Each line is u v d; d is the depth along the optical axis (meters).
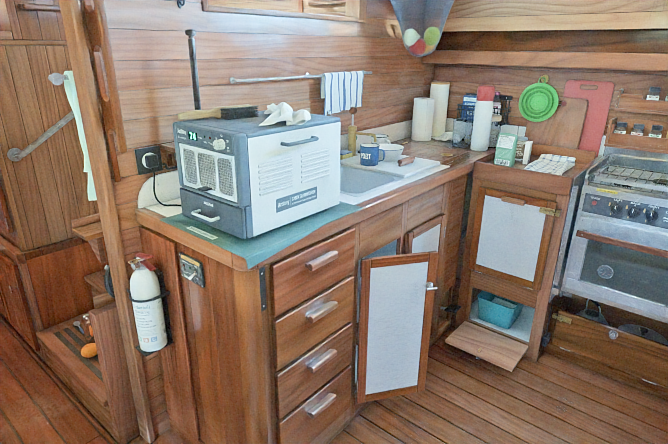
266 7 3.535
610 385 2.129
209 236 1.296
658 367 2.005
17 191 1.965
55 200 2.088
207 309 1.407
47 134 1.939
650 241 1.813
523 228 2.113
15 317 2.330
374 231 1.687
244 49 1.701
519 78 2.498
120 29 1.350
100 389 1.791
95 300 1.593
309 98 2.028
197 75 1.477
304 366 1.510
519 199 2.066
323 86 2.034
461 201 2.247
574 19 2.120
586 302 2.486
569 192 1.944
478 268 2.315
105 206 1.439
